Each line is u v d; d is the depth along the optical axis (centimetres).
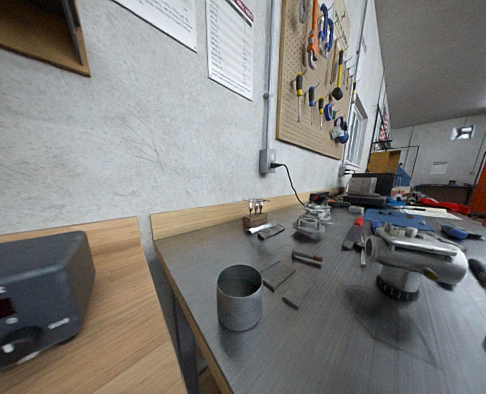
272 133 72.3
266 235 43.1
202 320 18.0
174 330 52.0
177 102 41.2
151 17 34.2
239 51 51.7
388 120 440.5
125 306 19.9
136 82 34.5
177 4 37.2
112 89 32.0
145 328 17.0
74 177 30.2
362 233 44.8
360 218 55.3
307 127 91.5
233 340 15.8
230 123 54.5
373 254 22.3
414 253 20.0
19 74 24.3
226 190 58.1
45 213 28.4
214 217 53.5
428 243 19.1
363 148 239.8
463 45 203.6
